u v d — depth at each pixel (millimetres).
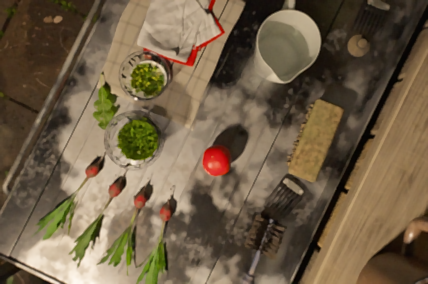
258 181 849
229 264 845
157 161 852
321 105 808
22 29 1738
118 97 855
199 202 850
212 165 788
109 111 838
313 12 859
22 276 1715
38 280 1719
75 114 852
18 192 848
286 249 846
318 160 806
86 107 854
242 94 855
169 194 850
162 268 837
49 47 1739
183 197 850
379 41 855
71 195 850
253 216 847
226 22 857
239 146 853
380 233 377
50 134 851
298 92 855
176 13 840
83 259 847
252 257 846
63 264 847
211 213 849
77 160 852
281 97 855
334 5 859
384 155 379
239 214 849
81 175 851
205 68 855
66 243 848
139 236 848
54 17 1742
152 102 853
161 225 849
